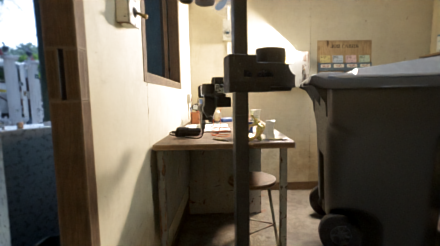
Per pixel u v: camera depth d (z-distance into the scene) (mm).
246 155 712
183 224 1974
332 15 2573
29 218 1261
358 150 1464
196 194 2177
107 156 763
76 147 633
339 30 2589
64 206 648
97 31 715
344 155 1498
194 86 2628
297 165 2727
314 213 2168
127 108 925
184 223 2021
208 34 2576
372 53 2617
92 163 669
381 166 1452
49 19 602
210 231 1907
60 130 629
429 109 1365
